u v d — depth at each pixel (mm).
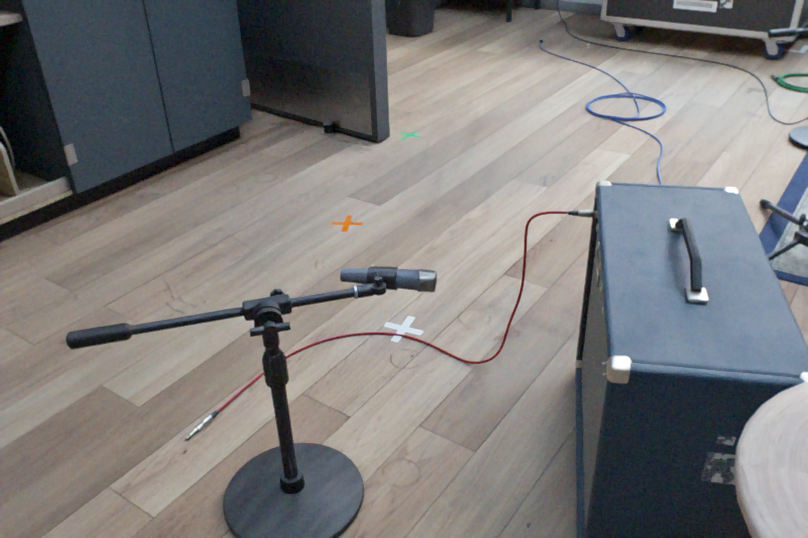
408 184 2473
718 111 2977
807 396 651
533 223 2211
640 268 1114
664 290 1061
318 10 2691
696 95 3150
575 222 2210
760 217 2201
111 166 2358
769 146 2655
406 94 3278
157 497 1352
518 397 1555
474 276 1967
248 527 1264
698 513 1016
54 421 1534
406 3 4024
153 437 1485
